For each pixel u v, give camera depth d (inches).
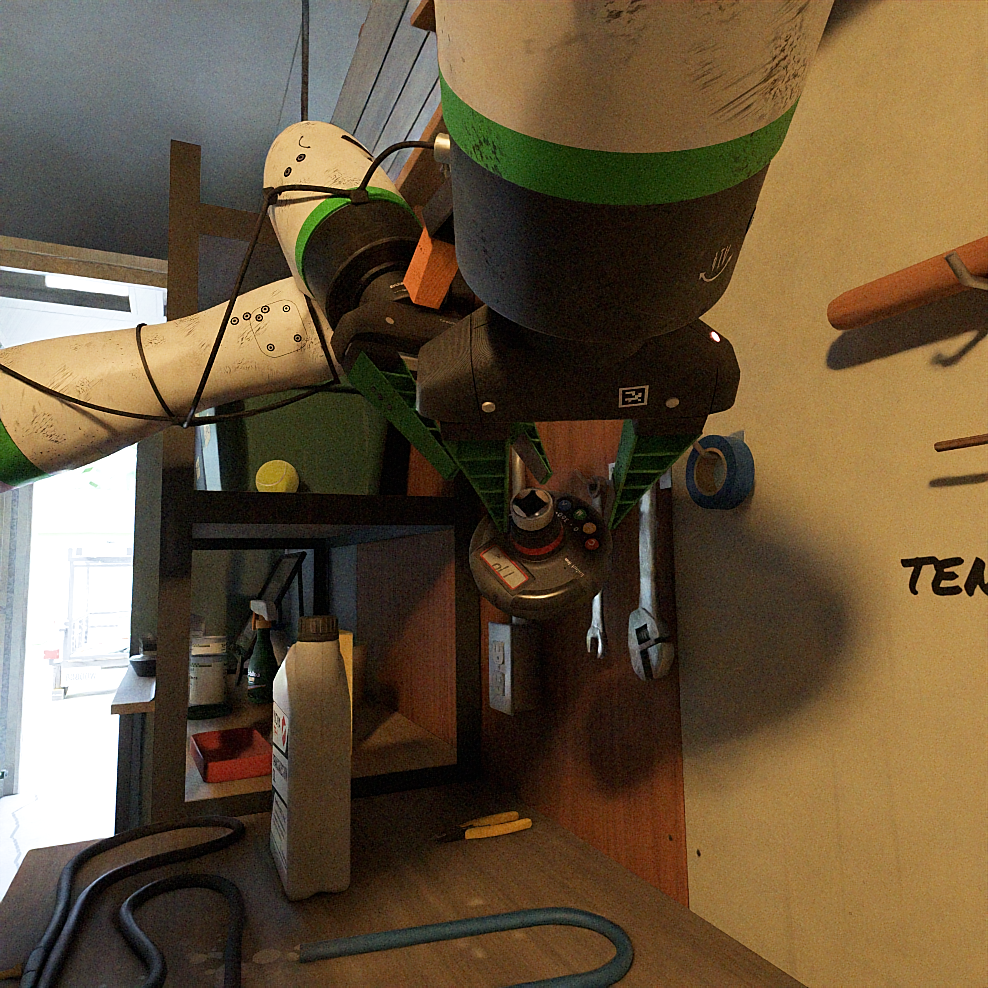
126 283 98.79
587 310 8.69
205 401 27.03
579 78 6.48
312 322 26.19
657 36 6.11
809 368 21.59
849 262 20.42
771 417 22.91
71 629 258.81
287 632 115.91
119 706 76.83
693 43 6.18
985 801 16.72
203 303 52.49
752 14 6.12
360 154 22.51
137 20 79.44
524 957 22.55
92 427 25.58
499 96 7.02
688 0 5.90
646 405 12.01
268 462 44.36
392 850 31.24
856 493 20.00
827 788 20.65
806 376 21.69
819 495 21.14
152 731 110.12
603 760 31.21
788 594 22.10
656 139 6.85
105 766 179.63
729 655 24.35
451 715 48.04
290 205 21.68
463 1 6.69
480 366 11.22
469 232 8.93
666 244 7.97
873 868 19.28
